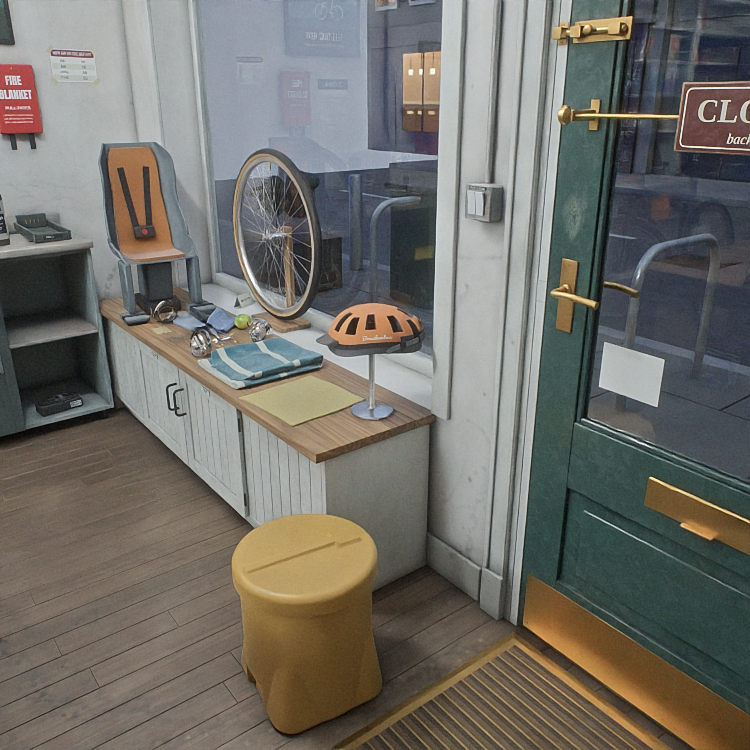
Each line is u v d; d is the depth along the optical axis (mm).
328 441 1938
